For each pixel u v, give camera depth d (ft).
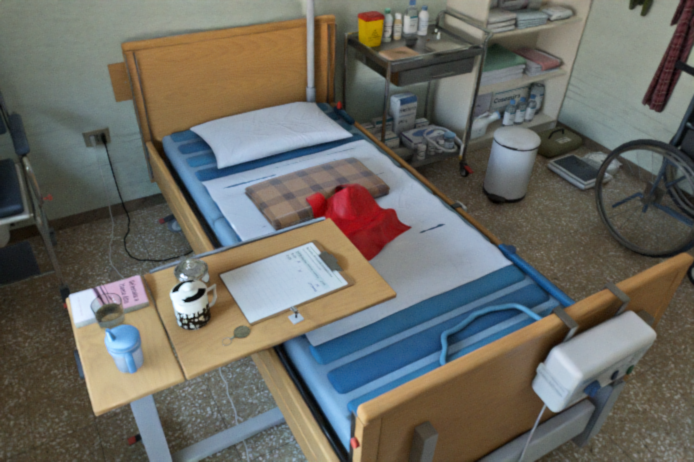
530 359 4.391
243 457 6.356
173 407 6.828
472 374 4.014
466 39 10.601
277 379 5.453
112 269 8.704
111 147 9.081
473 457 4.975
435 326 5.687
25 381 7.044
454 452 4.679
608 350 4.287
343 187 7.294
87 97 8.468
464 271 6.353
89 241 9.208
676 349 7.869
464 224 7.050
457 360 3.925
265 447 6.462
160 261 8.884
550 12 11.094
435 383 3.776
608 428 6.835
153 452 5.510
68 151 8.773
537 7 11.576
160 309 4.874
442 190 10.798
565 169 11.223
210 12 8.679
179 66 8.376
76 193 9.217
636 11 10.518
